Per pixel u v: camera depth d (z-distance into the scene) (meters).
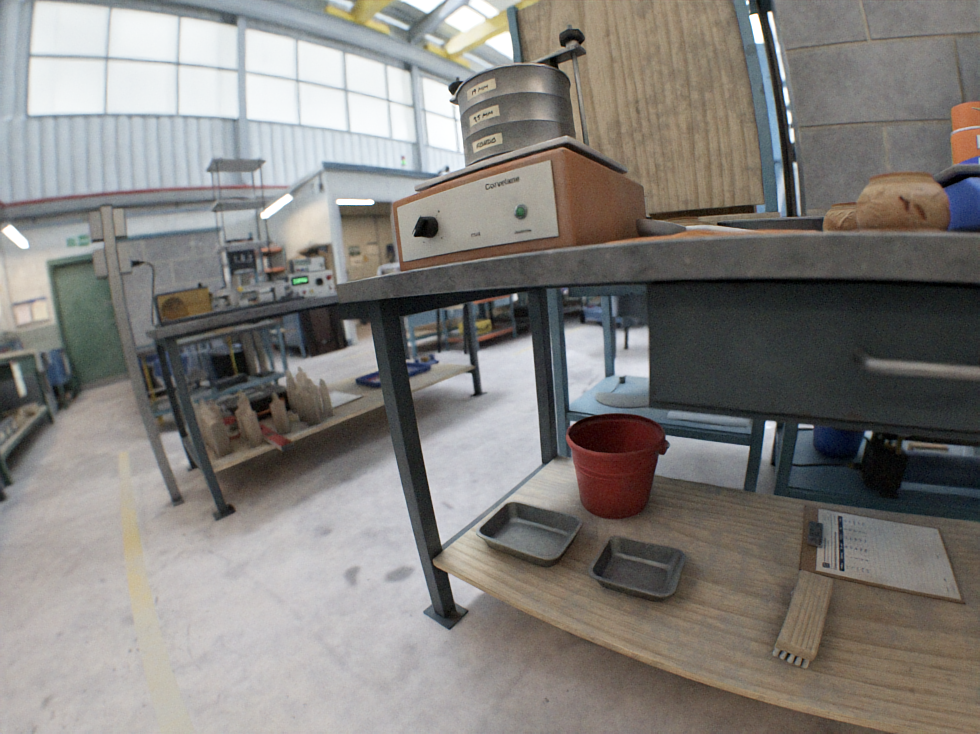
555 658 0.675
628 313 1.519
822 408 0.271
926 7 0.393
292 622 0.794
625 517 0.812
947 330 0.192
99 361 4.619
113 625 0.688
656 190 0.879
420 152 9.552
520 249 0.495
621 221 0.573
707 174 0.791
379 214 8.644
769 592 0.525
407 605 0.858
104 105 3.995
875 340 0.233
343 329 5.219
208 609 0.808
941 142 0.478
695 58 0.715
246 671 0.638
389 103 8.653
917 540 0.496
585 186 0.466
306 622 0.797
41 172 3.491
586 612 0.579
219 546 1.086
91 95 3.817
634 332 3.971
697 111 0.757
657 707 0.528
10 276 3.329
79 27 3.306
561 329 1.183
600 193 0.505
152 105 4.665
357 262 8.122
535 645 0.715
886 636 0.362
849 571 0.500
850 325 0.244
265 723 0.523
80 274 4.264
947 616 0.337
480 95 0.540
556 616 0.581
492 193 0.495
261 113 6.300
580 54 0.524
